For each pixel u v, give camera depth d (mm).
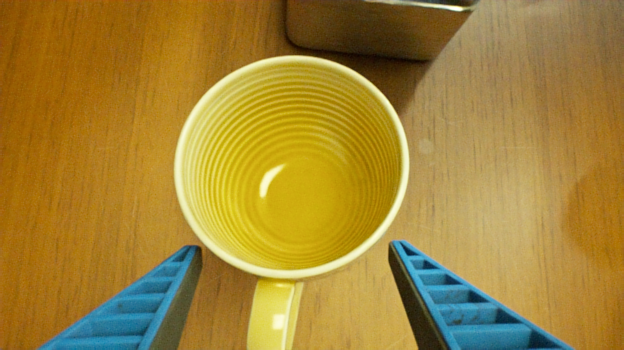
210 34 301
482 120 314
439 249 286
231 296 261
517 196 303
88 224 259
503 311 106
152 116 281
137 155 273
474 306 108
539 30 341
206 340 253
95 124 275
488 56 328
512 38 336
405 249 143
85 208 261
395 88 311
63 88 277
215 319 256
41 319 244
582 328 287
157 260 260
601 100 333
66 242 255
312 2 258
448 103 314
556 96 328
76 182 264
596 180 315
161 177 272
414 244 285
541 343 97
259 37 305
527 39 337
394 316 271
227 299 260
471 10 263
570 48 341
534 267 292
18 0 287
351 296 271
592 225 306
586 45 344
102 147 272
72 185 264
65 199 261
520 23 340
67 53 283
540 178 309
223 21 305
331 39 292
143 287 122
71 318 246
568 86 332
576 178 313
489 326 100
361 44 297
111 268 255
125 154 273
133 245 260
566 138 320
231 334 256
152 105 283
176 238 265
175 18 300
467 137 309
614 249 304
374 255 279
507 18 339
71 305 248
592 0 356
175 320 112
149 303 114
